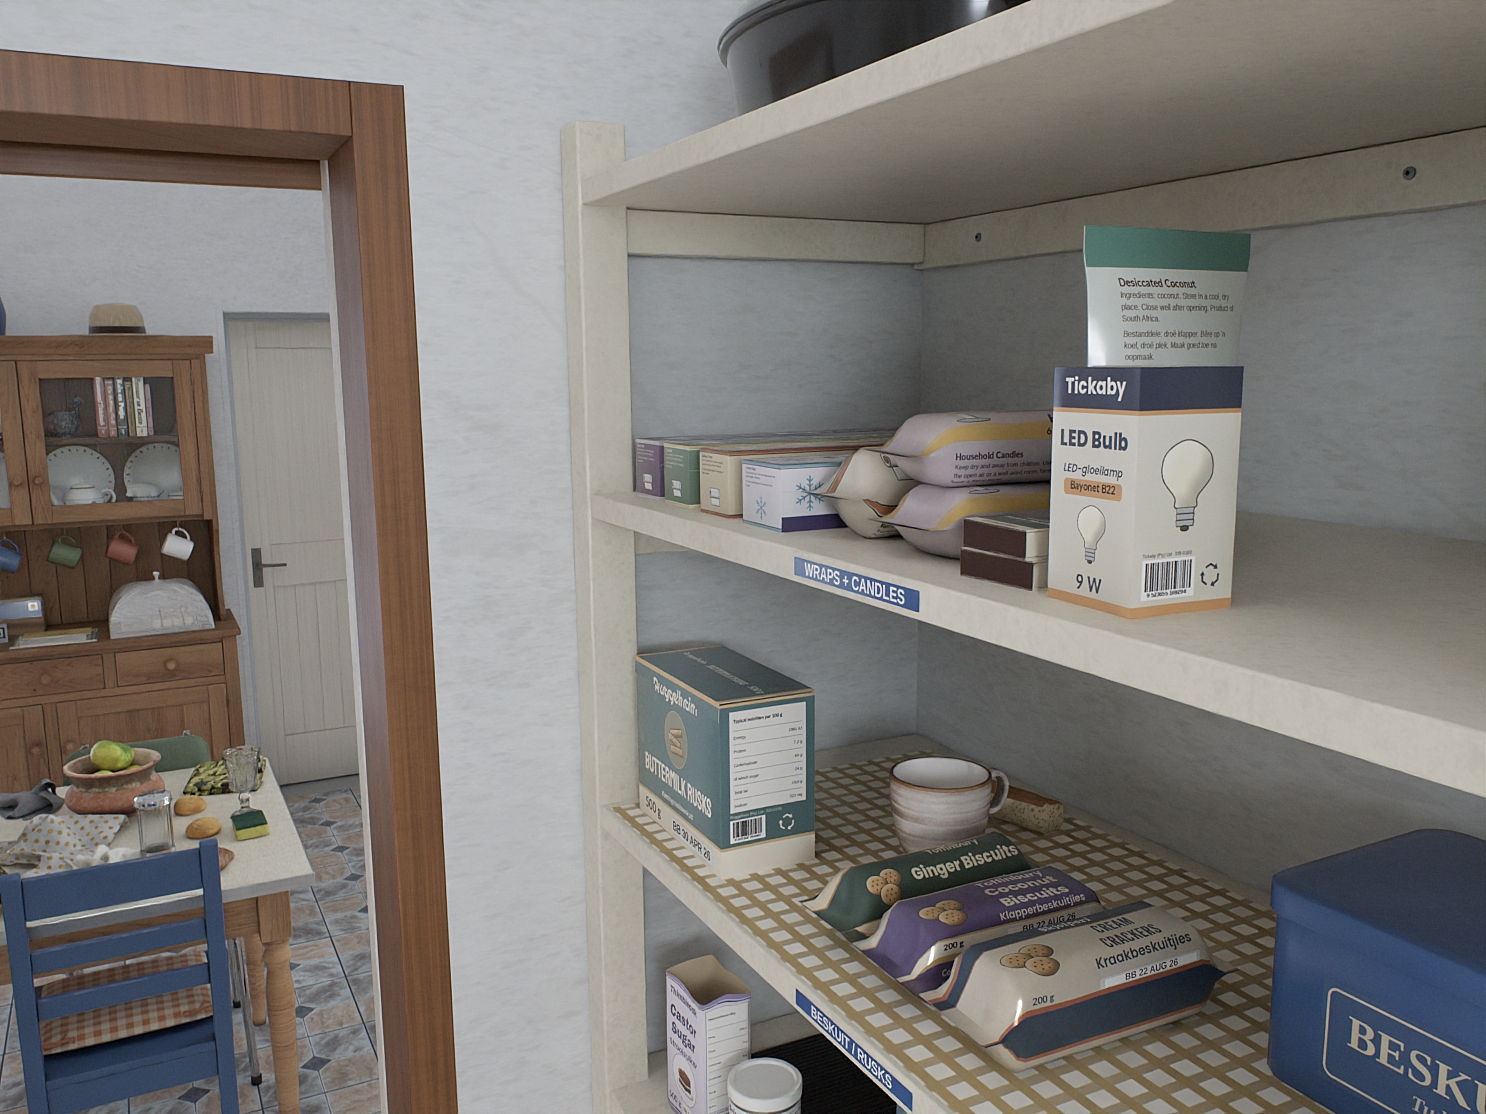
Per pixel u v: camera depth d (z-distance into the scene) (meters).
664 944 1.286
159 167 1.138
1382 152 0.811
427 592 1.119
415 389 1.088
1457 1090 0.619
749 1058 1.142
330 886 4.375
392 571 1.102
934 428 0.732
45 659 4.362
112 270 4.666
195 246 4.783
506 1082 1.226
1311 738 0.452
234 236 4.841
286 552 5.281
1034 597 0.622
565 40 1.105
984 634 0.622
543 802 1.201
